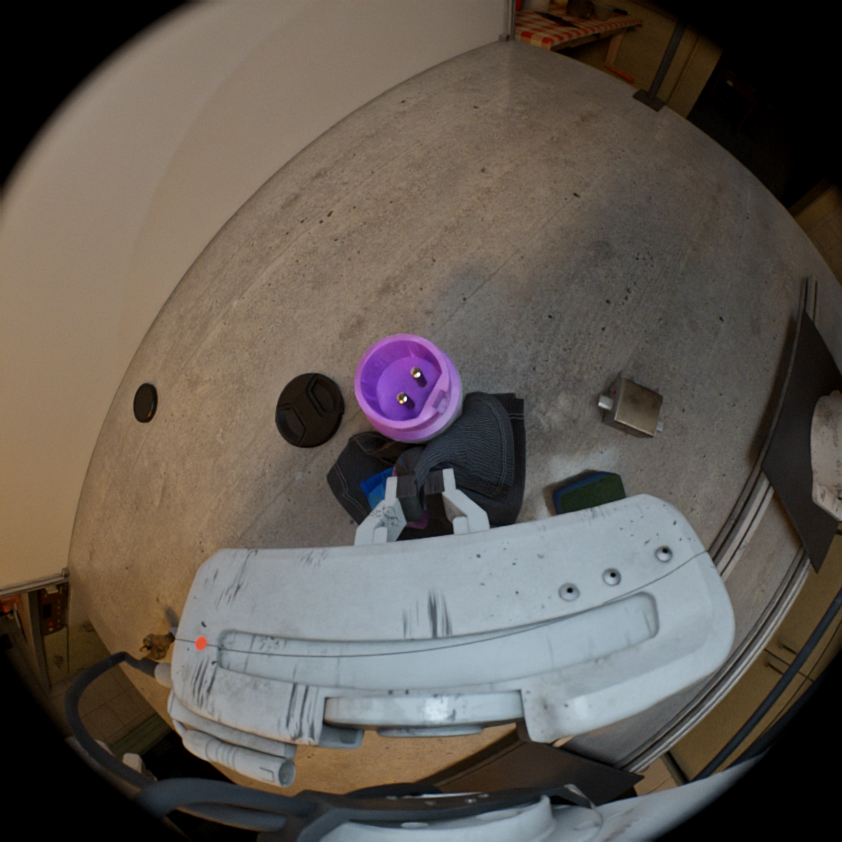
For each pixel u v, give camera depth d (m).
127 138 0.155
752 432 0.258
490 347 0.308
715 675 0.227
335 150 0.360
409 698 0.052
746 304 0.269
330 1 0.154
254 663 0.073
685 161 0.292
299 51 0.212
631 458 0.281
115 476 0.365
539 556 0.092
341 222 0.343
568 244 0.306
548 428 0.295
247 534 0.324
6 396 0.175
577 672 0.057
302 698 0.062
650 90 0.277
